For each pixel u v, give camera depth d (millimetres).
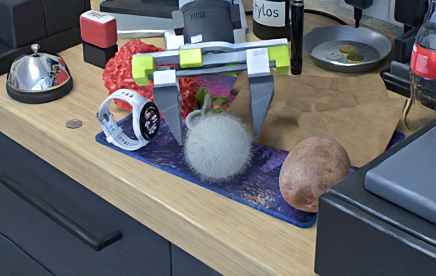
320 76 1171
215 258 930
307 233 910
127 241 1095
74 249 1205
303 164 912
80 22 1241
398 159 813
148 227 1049
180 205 965
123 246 1106
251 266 888
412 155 817
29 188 1245
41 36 1265
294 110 1082
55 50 1289
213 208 957
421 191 767
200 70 1002
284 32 1281
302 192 899
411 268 750
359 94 1130
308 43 1256
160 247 1044
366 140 1021
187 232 952
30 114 1149
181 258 1018
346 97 1091
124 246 1104
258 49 984
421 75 1019
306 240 900
